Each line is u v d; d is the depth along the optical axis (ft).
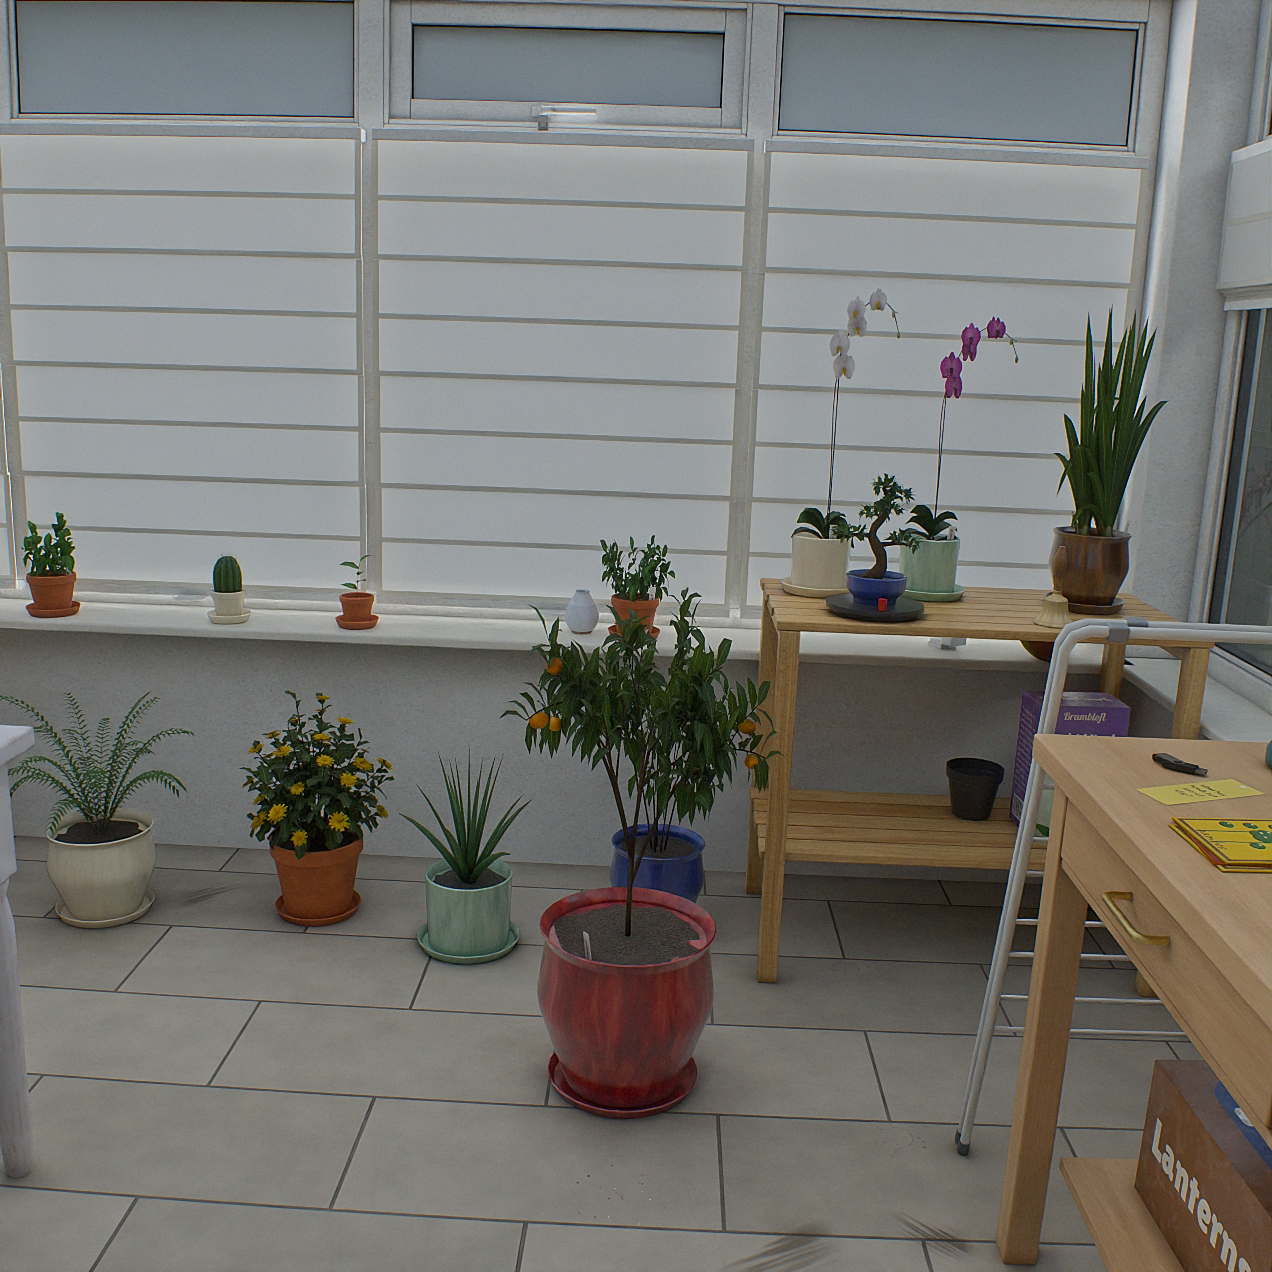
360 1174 6.375
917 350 9.739
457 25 9.517
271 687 10.130
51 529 10.308
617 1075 6.861
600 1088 6.949
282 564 10.323
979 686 9.961
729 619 10.383
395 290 9.749
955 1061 7.631
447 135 9.452
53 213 9.656
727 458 9.998
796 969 8.739
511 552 10.247
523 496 10.142
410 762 10.239
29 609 9.838
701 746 6.489
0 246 9.719
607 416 9.951
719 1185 6.404
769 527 10.141
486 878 8.924
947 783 10.149
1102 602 8.578
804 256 9.578
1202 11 8.798
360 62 9.491
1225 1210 4.671
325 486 10.168
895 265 9.573
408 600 10.347
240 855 10.298
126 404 10.034
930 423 9.890
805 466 9.994
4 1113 6.089
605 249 9.609
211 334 9.863
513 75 9.593
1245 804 4.678
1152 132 9.437
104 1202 6.054
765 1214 6.192
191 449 10.101
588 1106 6.940
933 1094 7.274
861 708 10.029
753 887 9.923
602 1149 6.667
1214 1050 3.805
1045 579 10.170
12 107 9.666
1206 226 9.130
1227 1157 4.687
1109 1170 5.626
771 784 8.210
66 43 9.577
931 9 9.293
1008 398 9.796
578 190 9.517
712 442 9.969
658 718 6.566
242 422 10.041
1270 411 17.550
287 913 9.254
